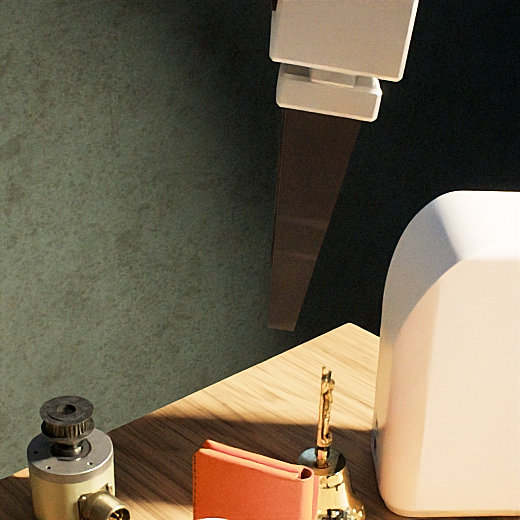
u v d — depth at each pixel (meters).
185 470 0.752
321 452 0.686
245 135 1.640
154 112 1.503
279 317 0.424
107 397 1.623
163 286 1.627
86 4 1.365
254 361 1.832
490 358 0.651
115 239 1.532
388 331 0.689
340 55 0.358
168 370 1.695
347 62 0.359
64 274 1.489
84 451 0.689
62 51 1.365
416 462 0.683
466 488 0.693
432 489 0.693
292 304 0.421
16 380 1.491
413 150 1.942
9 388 1.487
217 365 1.771
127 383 1.643
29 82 1.347
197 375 1.745
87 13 1.371
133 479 0.741
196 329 1.708
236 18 1.548
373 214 1.923
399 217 1.980
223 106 1.589
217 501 0.624
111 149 1.473
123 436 0.787
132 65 1.449
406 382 0.663
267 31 1.599
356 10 0.351
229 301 1.739
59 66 1.369
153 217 1.568
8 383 1.483
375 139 1.857
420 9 1.825
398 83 1.850
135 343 1.626
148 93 1.485
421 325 0.642
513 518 0.708
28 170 1.391
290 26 0.354
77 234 1.482
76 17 1.362
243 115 1.623
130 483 0.736
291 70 0.372
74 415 0.672
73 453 0.683
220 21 1.530
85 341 1.556
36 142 1.385
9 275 1.425
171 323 1.665
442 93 1.946
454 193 0.701
